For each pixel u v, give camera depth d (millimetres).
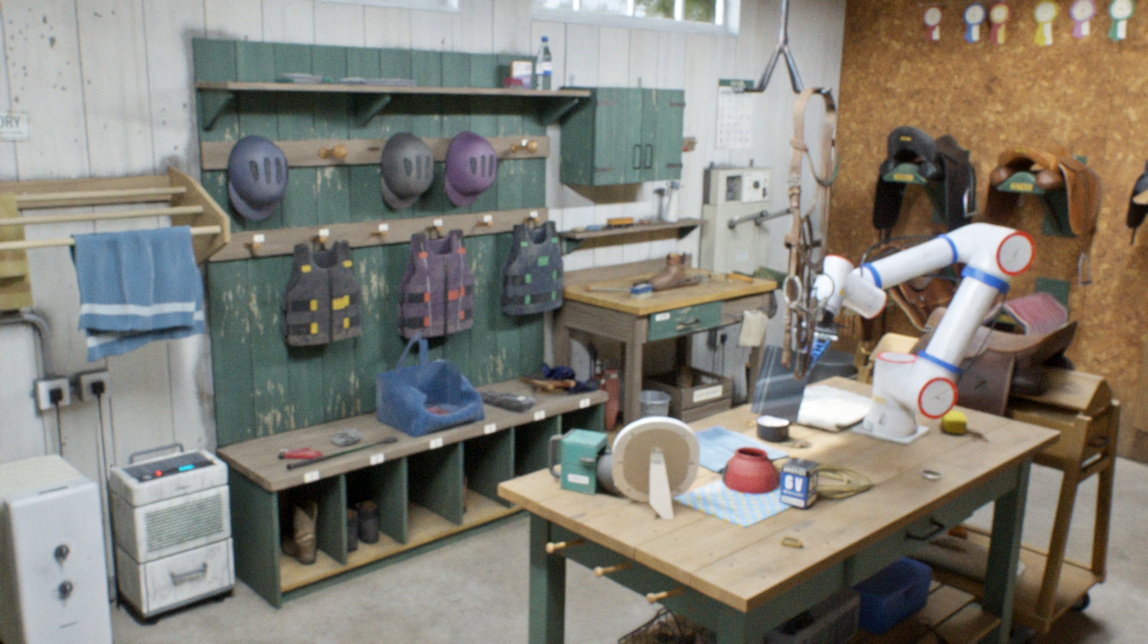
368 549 3672
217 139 3361
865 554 2272
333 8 3585
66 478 2923
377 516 3727
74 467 3246
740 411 3029
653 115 4497
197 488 3274
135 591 3248
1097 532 3353
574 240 4530
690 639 2787
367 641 3206
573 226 4597
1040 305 4924
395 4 3753
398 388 3756
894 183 5403
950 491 2450
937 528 2516
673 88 4896
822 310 2469
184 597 3312
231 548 3398
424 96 3895
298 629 3267
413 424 3713
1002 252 2586
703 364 5457
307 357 3743
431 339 4128
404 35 3806
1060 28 4955
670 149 4616
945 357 2639
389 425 3822
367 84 3461
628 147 4423
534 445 4292
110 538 3369
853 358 5874
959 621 2946
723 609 2031
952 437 2836
